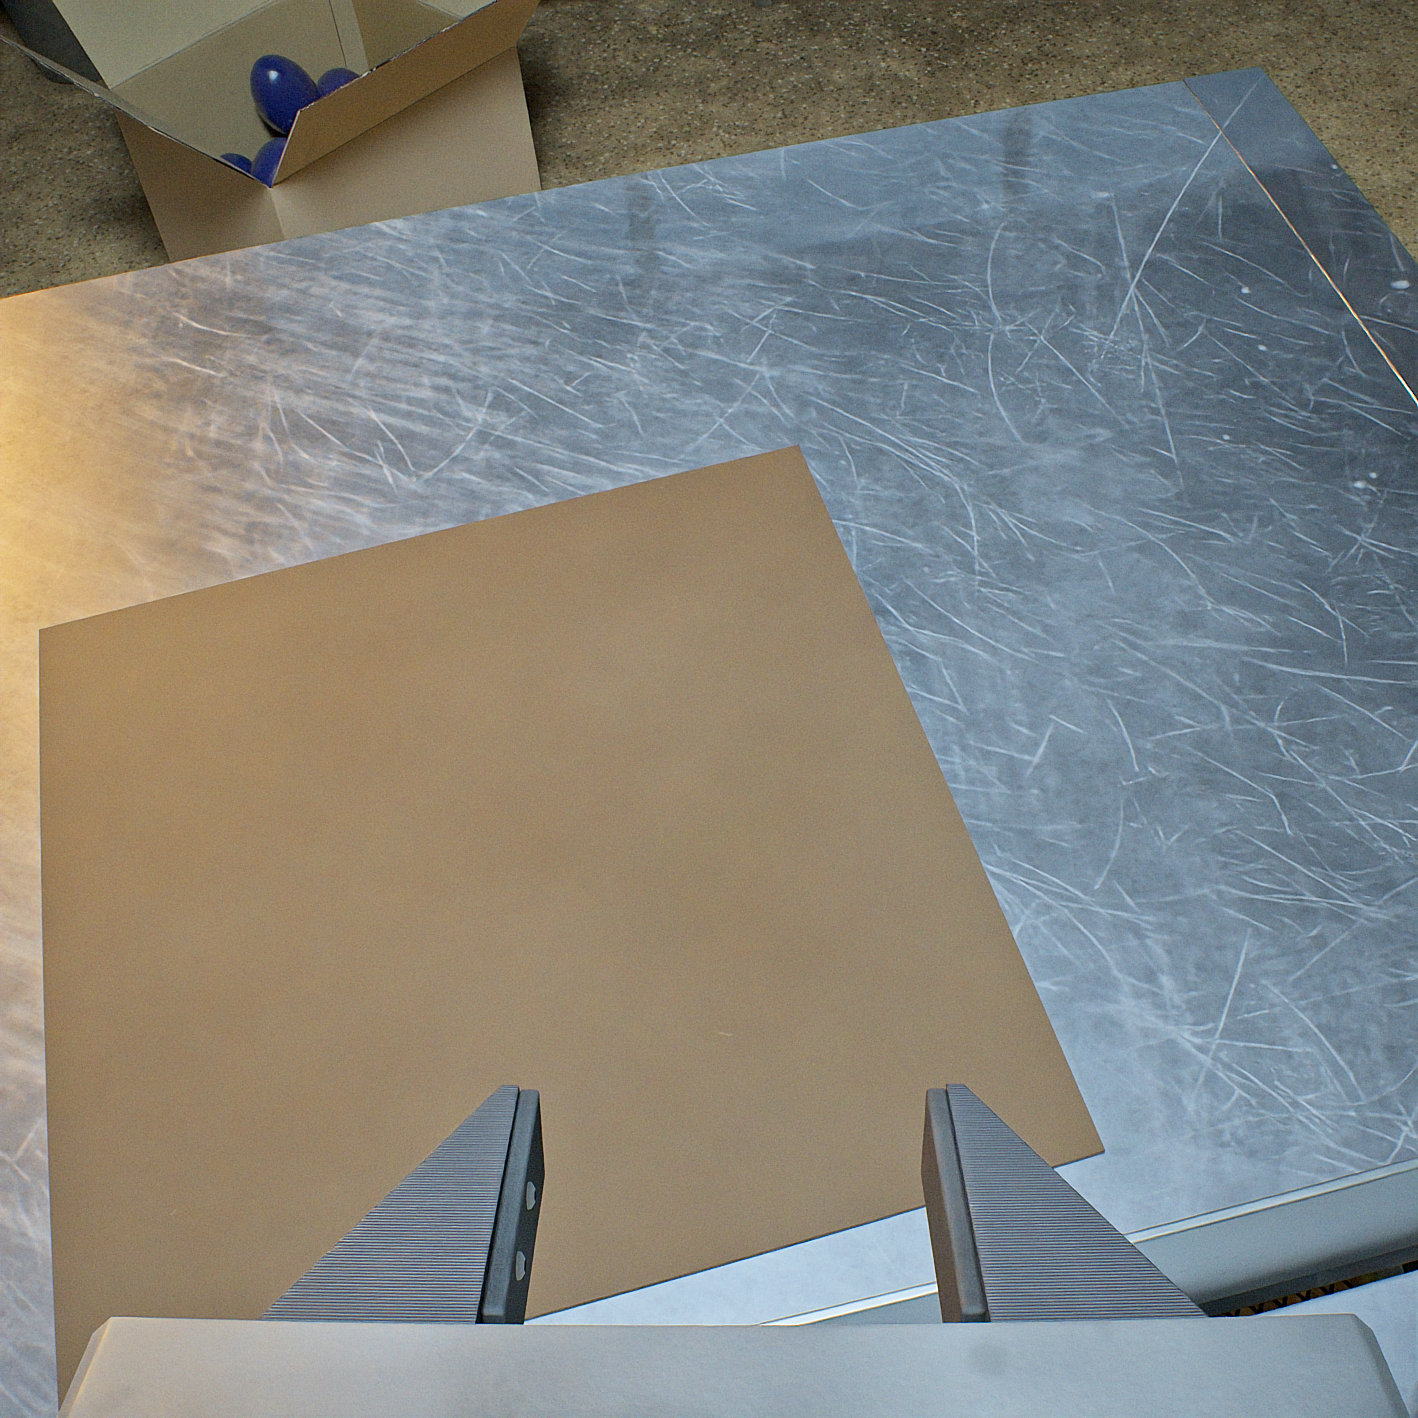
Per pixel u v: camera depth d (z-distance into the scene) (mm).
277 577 767
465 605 748
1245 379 810
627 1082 599
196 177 2145
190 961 642
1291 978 609
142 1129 599
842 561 749
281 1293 558
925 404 813
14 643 757
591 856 660
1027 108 966
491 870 659
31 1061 623
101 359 881
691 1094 595
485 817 675
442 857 665
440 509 791
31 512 811
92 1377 98
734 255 897
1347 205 890
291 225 2061
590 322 870
